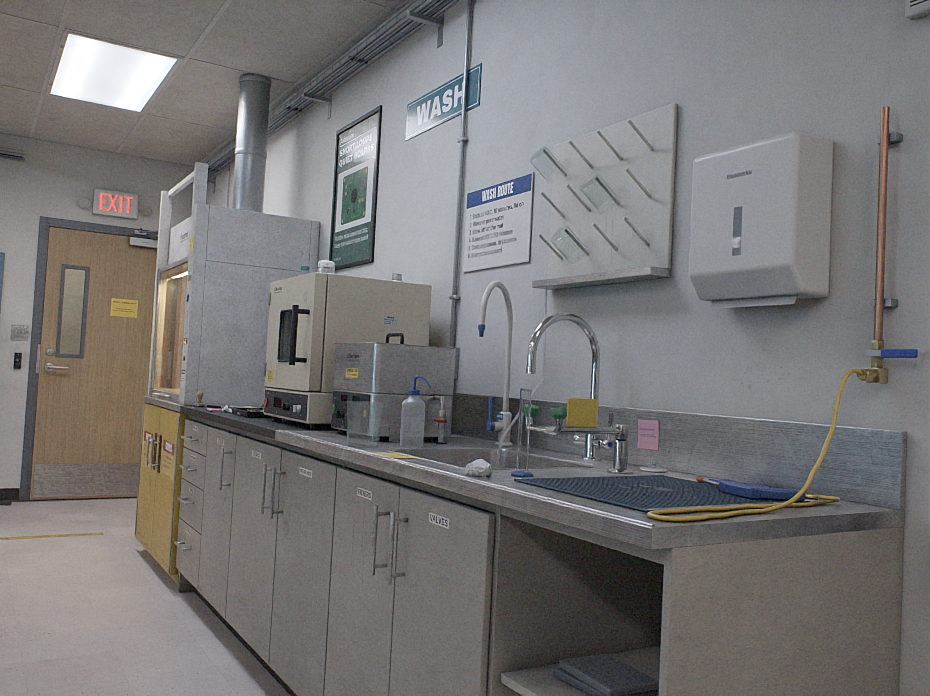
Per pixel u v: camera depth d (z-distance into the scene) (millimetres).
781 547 1370
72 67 4621
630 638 1819
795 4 1855
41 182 6219
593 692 1533
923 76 1590
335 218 4163
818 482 1702
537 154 2684
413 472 1869
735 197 1800
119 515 5782
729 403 1942
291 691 2753
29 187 6176
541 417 2536
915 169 1591
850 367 1681
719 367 1975
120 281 6496
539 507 1455
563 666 1623
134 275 6551
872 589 1503
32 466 6163
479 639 1637
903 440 1559
